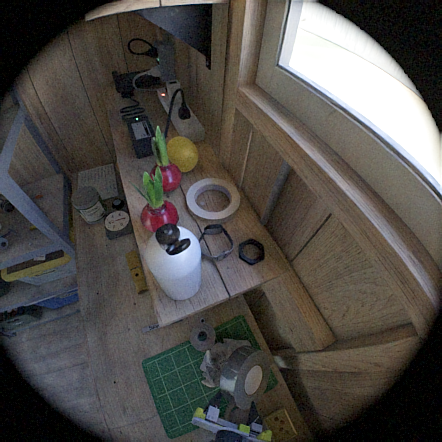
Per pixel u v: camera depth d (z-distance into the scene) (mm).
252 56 322
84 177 1042
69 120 906
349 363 293
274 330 697
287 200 412
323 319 405
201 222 437
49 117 854
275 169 416
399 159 185
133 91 758
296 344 473
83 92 841
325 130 259
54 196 952
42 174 1048
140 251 397
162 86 782
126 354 631
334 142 252
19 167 958
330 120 246
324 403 494
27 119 774
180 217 442
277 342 704
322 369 375
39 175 1045
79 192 829
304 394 607
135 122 573
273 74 309
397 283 191
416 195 178
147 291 746
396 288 193
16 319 1288
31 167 990
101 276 770
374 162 211
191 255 254
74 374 1270
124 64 823
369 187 230
